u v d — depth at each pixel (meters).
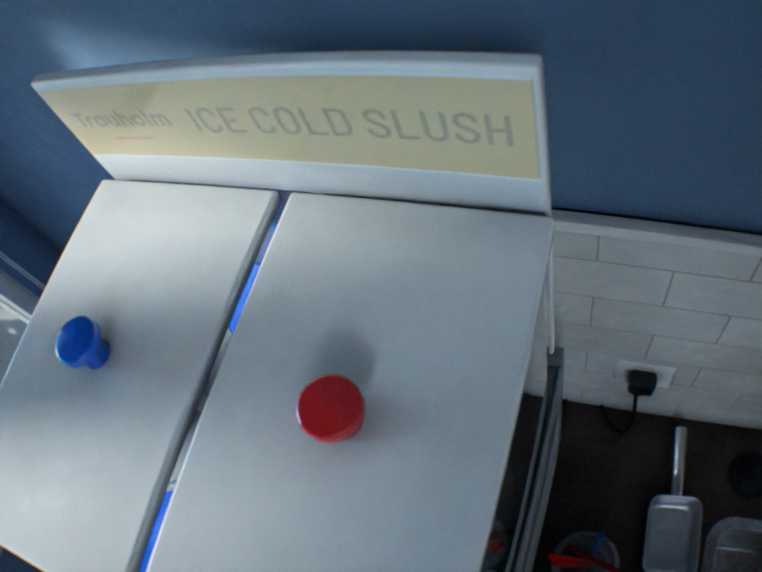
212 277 0.416
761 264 0.488
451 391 0.336
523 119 0.314
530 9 0.354
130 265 0.442
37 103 0.605
